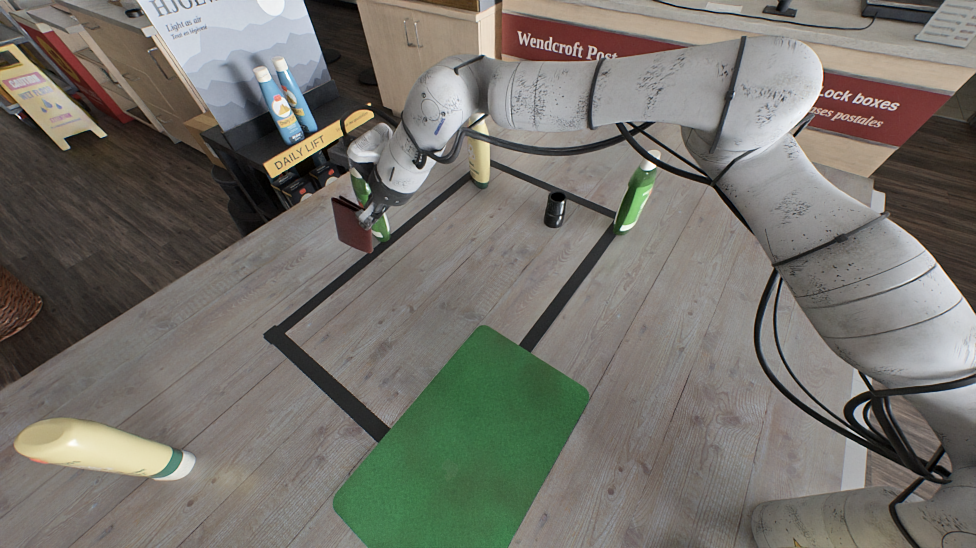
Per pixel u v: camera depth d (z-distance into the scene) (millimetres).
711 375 651
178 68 1693
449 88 381
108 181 2344
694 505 528
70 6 1803
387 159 504
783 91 277
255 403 635
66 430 407
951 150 2385
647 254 837
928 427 1307
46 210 2171
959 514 275
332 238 890
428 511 526
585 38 1742
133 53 1829
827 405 614
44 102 2440
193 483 558
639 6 1533
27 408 637
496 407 619
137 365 685
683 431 592
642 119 328
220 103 917
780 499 507
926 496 1175
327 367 675
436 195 987
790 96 277
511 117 387
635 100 322
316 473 563
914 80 1255
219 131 1059
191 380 664
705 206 938
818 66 274
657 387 639
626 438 587
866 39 1248
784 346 684
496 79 373
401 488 546
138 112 2675
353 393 643
